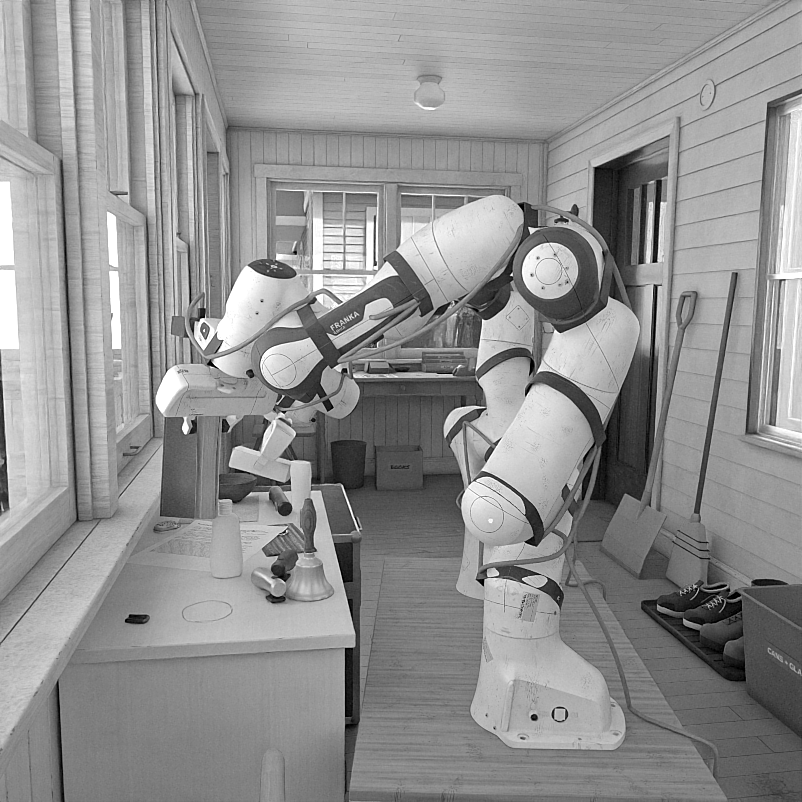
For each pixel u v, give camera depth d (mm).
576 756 1046
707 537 3462
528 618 1080
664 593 3299
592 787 979
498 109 4576
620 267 4638
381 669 1290
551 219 5372
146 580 1334
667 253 3737
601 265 986
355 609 2185
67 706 1086
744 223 3162
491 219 1003
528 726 1087
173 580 1335
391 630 1445
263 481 5104
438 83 3944
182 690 1109
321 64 3747
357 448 5072
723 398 3320
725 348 3229
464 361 5344
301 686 1136
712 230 3393
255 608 1216
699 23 3160
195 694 1112
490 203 1012
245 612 1200
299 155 5174
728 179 3267
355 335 1046
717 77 3338
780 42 2922
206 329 1221
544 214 5466
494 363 1564
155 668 1098
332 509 2420
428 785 980
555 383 1005
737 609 2802
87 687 1087
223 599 1252
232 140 5095
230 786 1138
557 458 1024
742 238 3171
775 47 2951
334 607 1223
